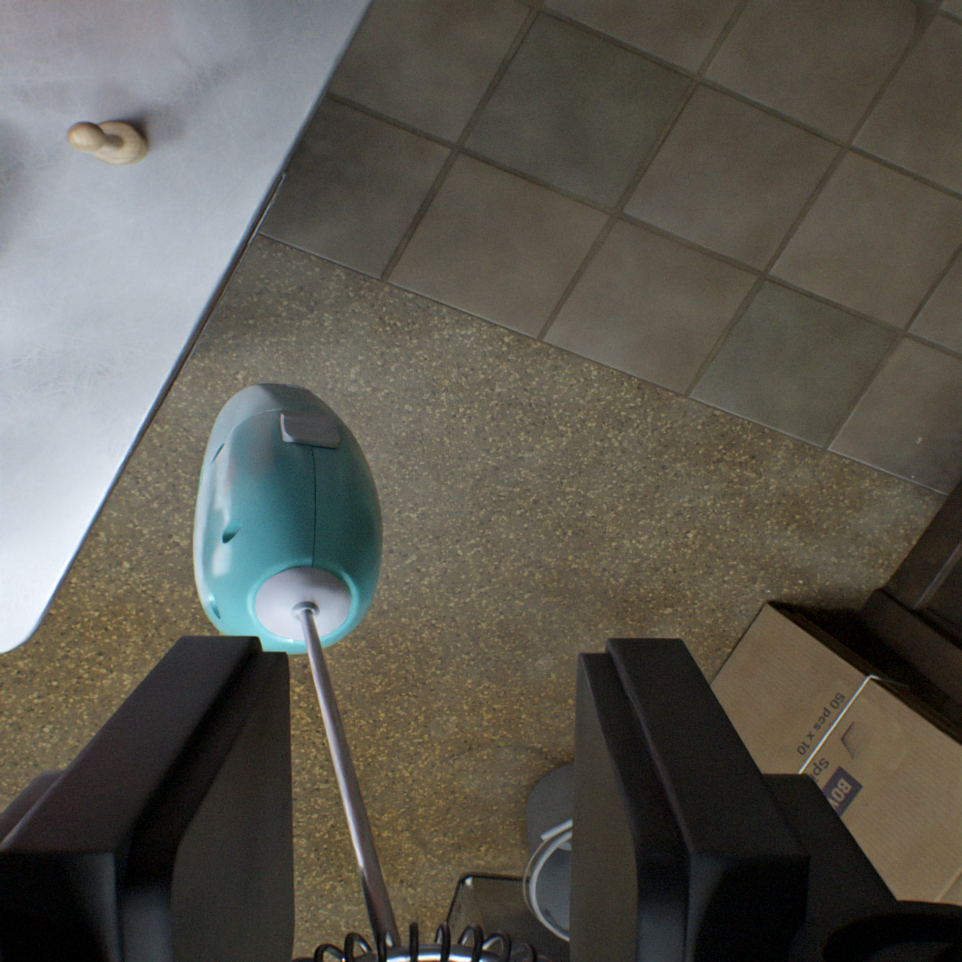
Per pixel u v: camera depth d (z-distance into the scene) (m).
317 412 0.216
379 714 1.708
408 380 1.560
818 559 1.716
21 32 0.519
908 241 1.584
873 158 1.546
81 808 0.061
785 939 0.058
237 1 0.526
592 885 0.081
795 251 1.570
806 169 1.537
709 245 1.553
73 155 0.537
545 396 1.590
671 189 1.524
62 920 0.057
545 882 1.695
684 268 1.559
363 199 1.482
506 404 1.587
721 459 1.649
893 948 0.054
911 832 1.363
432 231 1.504
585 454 1.622
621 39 1.460
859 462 1.678
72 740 1.663
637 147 1.503
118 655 1.631
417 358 1.553
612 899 0.069
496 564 1.657
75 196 0.543
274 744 0.088
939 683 1.521
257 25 0.530
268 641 0.165
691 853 0.057
